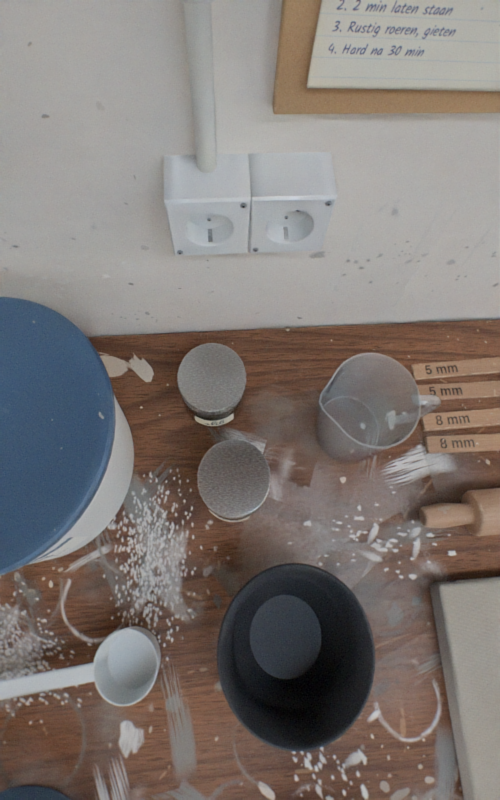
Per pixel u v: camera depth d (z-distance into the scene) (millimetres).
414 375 600
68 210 394
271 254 474
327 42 261
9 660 484
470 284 555
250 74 291
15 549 362
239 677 452
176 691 481
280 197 339
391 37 261
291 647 493
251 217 357
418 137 346
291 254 476
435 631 509
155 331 618
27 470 383
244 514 472
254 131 332
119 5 249
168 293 531
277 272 506
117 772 457
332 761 467
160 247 451
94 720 470
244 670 466
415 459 569
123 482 504
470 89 293
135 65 281
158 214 407
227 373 519
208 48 257
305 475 558
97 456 387
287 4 244
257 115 320
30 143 328
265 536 534
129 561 520
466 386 597
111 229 421
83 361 415
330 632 488
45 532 366
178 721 473
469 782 446
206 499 475
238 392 513
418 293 568
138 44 269
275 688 470
